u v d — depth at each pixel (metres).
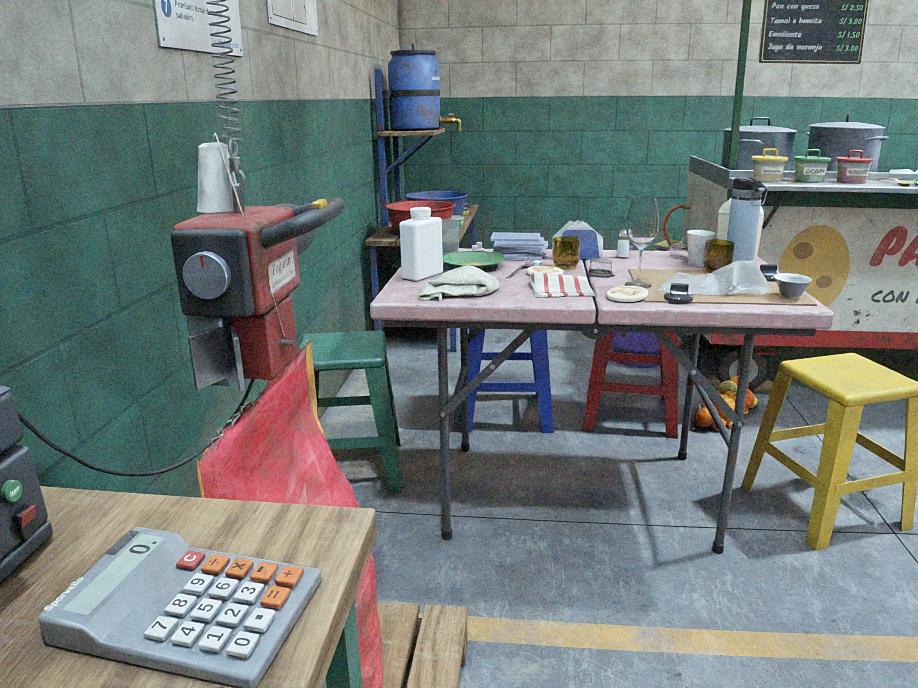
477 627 1.598
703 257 1.933
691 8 3.744
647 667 1.468
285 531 0.543
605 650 1.519
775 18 2.293
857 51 2.295
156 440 1.490
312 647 0.425
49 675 0.401
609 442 2.451
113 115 1.297
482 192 4.241
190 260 0.833
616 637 1.556
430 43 3.973
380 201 3.623
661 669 1.461
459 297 1.680
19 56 1.040
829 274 2.562
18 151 1.051
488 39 3.929
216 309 0.869
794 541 1.874
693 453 2.361
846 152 2.611
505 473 2.263
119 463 1.351
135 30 1.355
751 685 1.408
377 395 2.073
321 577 0.485
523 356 2.784
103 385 1.295
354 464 2.334
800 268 2.568
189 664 0.397
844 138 2.599
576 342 3.455
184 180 1.582
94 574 0.456
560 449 2.410
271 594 0.447
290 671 0.406
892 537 1.872
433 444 2.462
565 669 1.470
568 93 3.981
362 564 0.531
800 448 2.374
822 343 2.655
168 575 0.472
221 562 0.478
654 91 3.920
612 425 2.578
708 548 1.859
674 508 2.047
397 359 3.271
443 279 1.697
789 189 2.260
